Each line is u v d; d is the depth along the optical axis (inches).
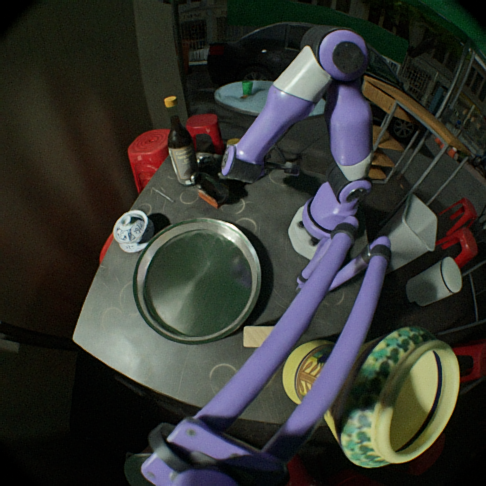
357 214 21.25
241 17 99.14
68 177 26.82
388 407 3.02
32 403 12.18
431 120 27.04
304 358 11.39
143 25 23.27
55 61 10.76
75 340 12.84
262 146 8.71
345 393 4.52
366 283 5.25
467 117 86.46
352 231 6.19
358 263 8.04
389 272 45.56
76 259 32.75
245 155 9.19
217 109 95.20
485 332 31.53
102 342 13.27
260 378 3.36
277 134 8.19
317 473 20.86
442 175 82.85
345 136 7.88
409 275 47.53
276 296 16.34
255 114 34.59
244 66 88.98
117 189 43.44
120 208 46.87
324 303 16.02
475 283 44.13
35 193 19.74
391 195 64.99
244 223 20.02
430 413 3.23
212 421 2.68
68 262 30.28
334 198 13.27
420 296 38.33
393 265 42.60
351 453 2.96
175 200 21.45
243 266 17.53
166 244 18.43
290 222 20.25
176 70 47.92
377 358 4.61
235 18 100.48
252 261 17.09
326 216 13.99
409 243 34.74
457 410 18.80
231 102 36.79
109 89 27.54
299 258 18.19
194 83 129.90
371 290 4.93
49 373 21.16
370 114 6.65
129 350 13.30
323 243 15.01
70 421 21.83
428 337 4.49
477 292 41.85
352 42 3.62
